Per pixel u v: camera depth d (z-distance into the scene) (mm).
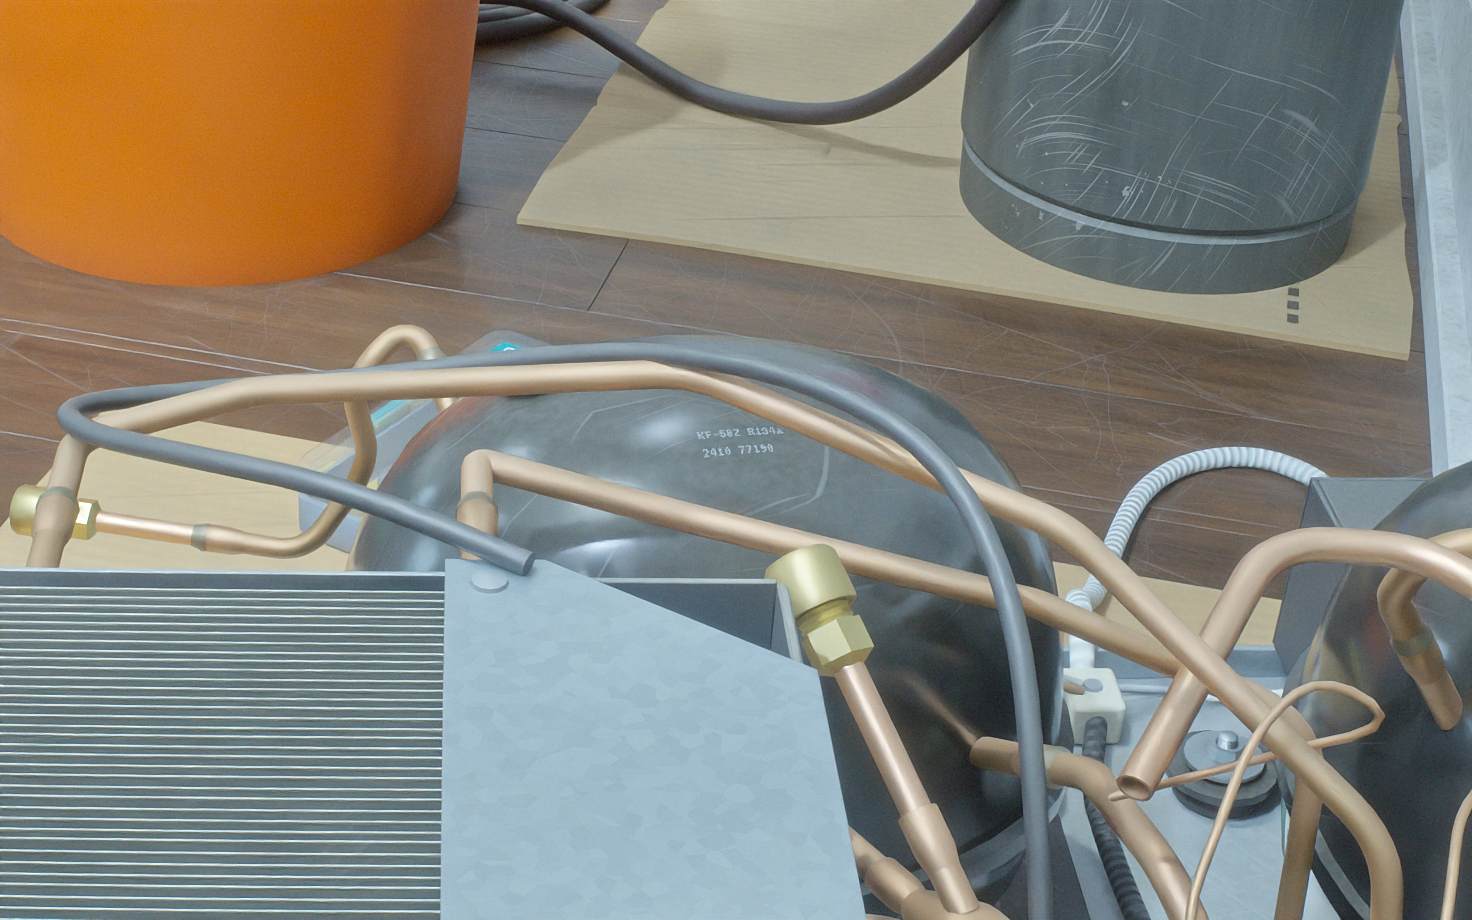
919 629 571
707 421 582
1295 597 779
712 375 512
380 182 1050
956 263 1097
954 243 1113
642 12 1344
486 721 411
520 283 1060
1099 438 979
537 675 423
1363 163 1097
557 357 525
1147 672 809
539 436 582
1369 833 469
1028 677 459
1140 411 1000
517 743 406
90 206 1021
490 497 490
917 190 1159
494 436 587
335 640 433
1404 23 1390
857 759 572
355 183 1040
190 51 972
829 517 568
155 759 400
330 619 437
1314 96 1043
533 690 419
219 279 1039
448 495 581
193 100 986
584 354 522
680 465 571
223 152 1002
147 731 406
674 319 1041
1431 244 1103
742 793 399
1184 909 503
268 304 1030
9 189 1044
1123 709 771
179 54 973
